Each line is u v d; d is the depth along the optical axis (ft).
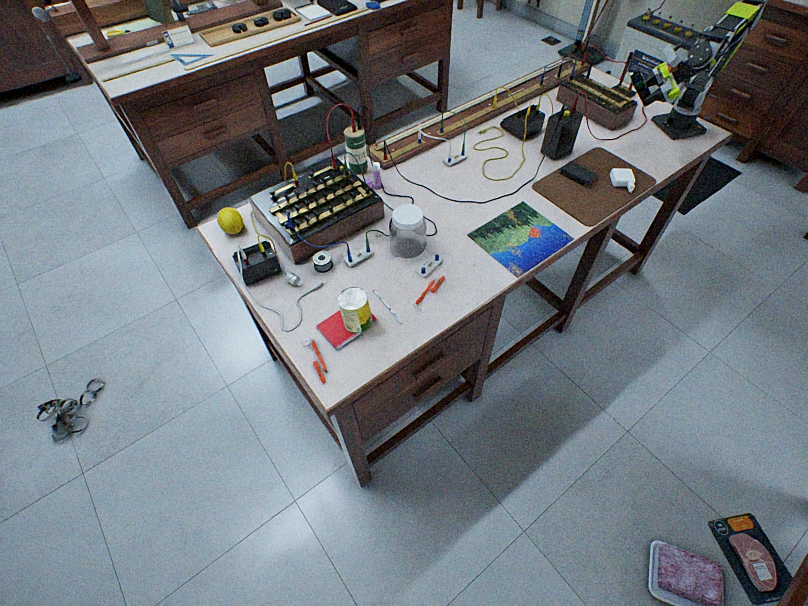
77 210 8.902
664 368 6.740
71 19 7.368
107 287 7.760
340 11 7.845
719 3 9.842
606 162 5.416
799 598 4.686
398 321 4.104
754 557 5.242
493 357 6.883
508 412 6.366
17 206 8.980
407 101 11.067
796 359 6.808
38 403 6.525
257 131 8.160
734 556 5.308
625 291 7.589
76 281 7.845
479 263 4.522
